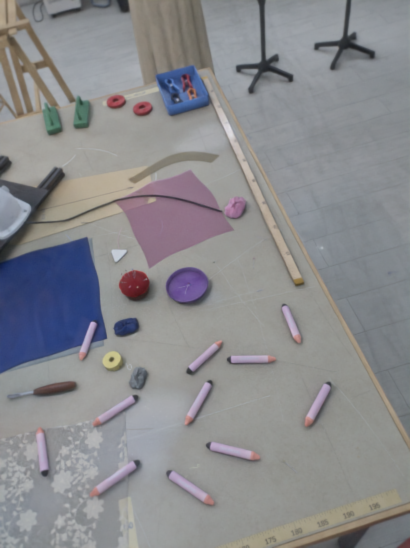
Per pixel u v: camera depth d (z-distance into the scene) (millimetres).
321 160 2775
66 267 1333
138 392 1082
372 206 2516
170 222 1387
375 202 2530
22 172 1608
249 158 1507
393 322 2103
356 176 2661
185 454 987
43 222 1408
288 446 970
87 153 1627
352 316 2145
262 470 950
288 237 1295
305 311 1150
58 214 1464
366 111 2979
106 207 1456
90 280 1294
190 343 1138
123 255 1329
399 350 2023
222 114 1642
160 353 1133
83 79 3632
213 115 1662
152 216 1411
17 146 1698
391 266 2278
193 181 1478
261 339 1120
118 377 1110
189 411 1024
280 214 1349
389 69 3203
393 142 2782
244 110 3154
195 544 890
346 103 3052
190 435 1009
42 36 4122
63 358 1161
